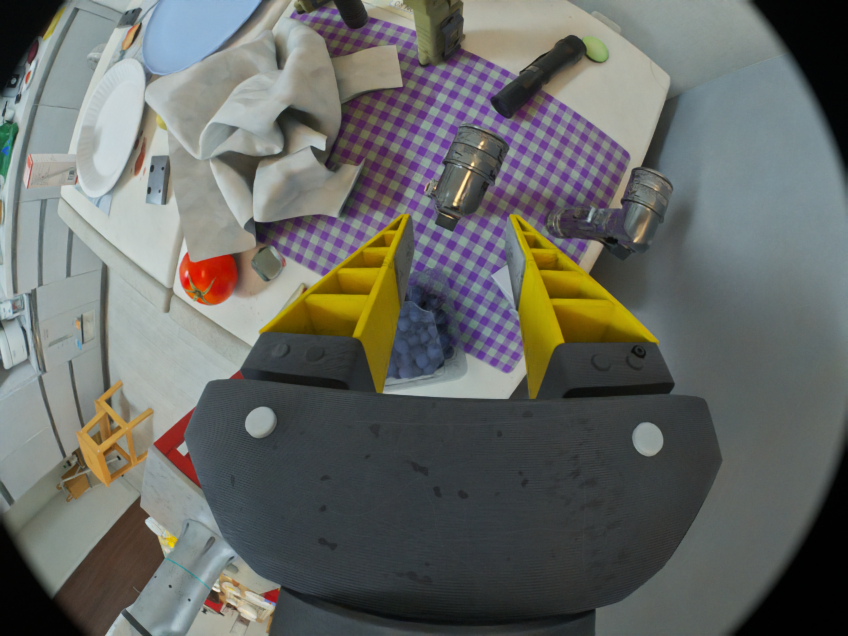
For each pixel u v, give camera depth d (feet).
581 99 0.788
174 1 0.706
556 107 0.805
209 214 0.885
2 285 1.953
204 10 0.743
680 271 0.672
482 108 0.837
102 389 5.317
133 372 5.400
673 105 0.855
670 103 0.880
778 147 0.310
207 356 4.924
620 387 0.172
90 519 4.909
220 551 1.516
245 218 0.754
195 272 0.863
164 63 0.816
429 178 0.918
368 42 0.798
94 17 1.308
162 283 1.132
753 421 0.299
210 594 3.519
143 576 4.779
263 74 0.668
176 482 1.454
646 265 0.845
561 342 0.206
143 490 1.616
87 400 4.755
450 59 0.797
